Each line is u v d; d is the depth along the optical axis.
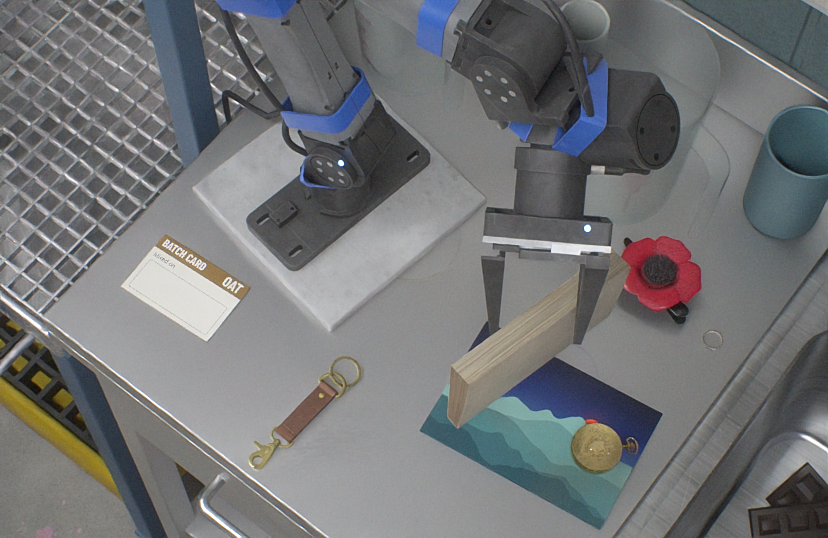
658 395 1.517
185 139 1.699
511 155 1.632
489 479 1.479
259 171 1.608
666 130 1.216
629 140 1.187
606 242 1.249
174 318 1.546
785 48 1.543
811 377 1.630
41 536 2.358
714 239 1.591
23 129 1.852
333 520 1.460
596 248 1.250
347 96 1.428
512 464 1.481
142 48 1.863
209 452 1.504
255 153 1.617
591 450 1.471
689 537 1.626
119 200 1.767
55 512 2.374
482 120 1.650
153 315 1.550
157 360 1.529
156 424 1.612
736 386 1.517
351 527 1.457
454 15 1.189
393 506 1.467
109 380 1.556
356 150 1.458
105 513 2.374
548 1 1.129
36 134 1.849
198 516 2.181
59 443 2.353
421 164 1.601
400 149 1.609
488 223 1.253
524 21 1.194
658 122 1.207
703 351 1.537
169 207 1.602
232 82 1.882
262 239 1.563
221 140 1.637
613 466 1.468
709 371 1.528
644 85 1.195
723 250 1.586
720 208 1.607
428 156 1.606
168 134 1.850
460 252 1.582
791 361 1.531
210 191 1.597
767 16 1.525
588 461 1.467
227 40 1.865
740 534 1.695
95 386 1.831
